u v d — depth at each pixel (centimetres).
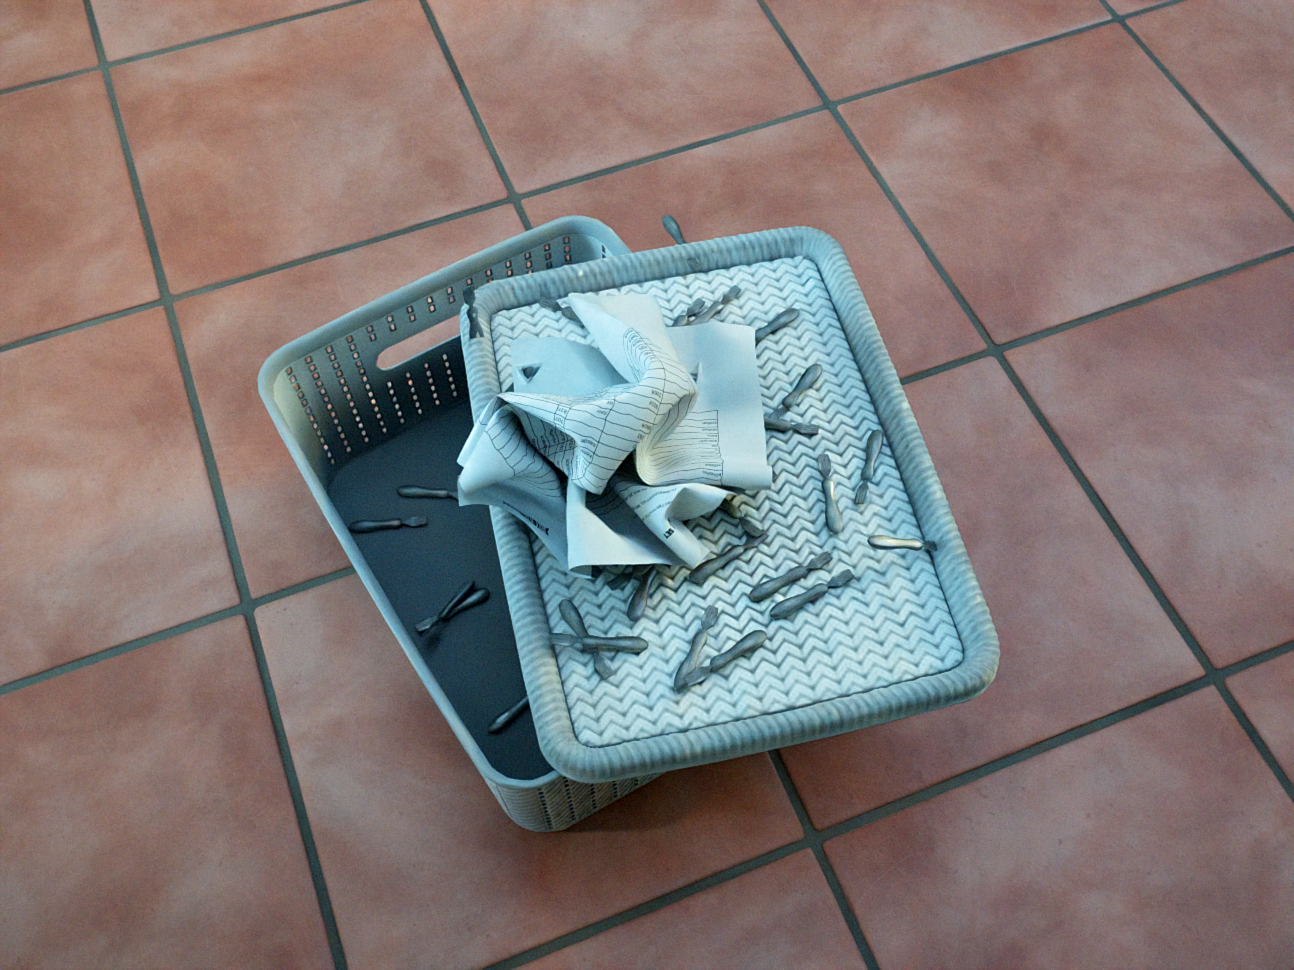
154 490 103.7
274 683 95.0
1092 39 129.6
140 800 90.6
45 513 102.7
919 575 82.5
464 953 85.1
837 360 91.3
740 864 88.0
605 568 82.9
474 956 85.0
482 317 92.5
